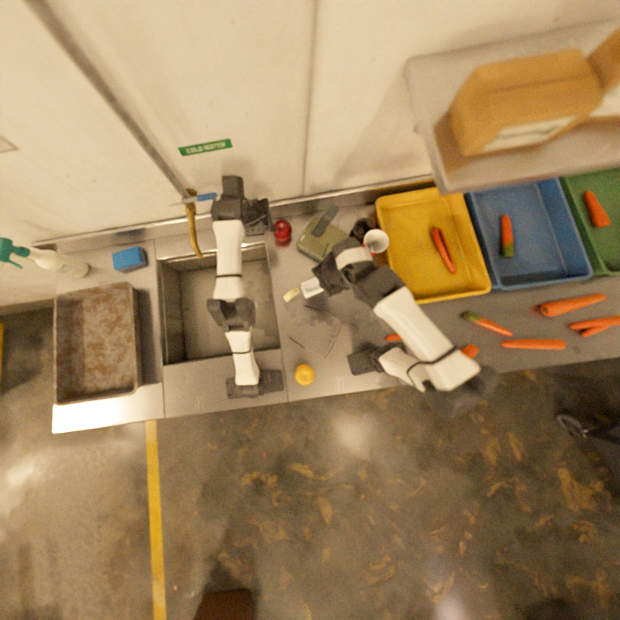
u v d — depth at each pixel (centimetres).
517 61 35.3
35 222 78.9
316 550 150.6
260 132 57.0
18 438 174.7
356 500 153.7
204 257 101.1
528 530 145.0
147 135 53.5
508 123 34.5
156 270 95.4
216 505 158.6
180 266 107.8
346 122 57.8
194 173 67.3
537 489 148.1
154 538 157.9
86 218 80.8
